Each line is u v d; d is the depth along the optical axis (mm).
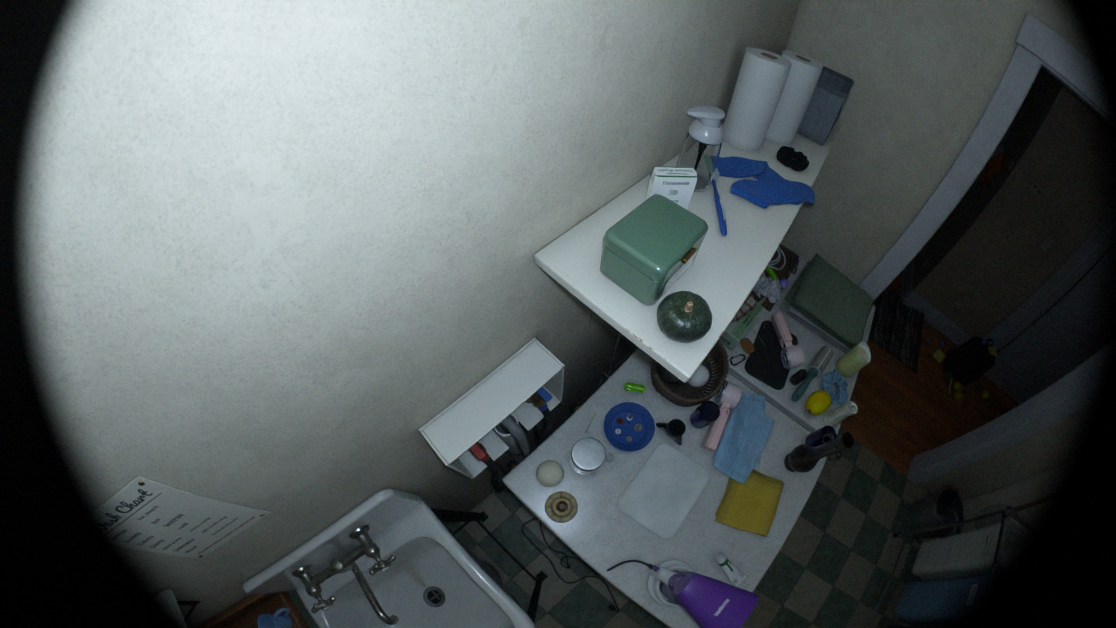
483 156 367
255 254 225
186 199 162
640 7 407
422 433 570
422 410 553
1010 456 755
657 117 606
